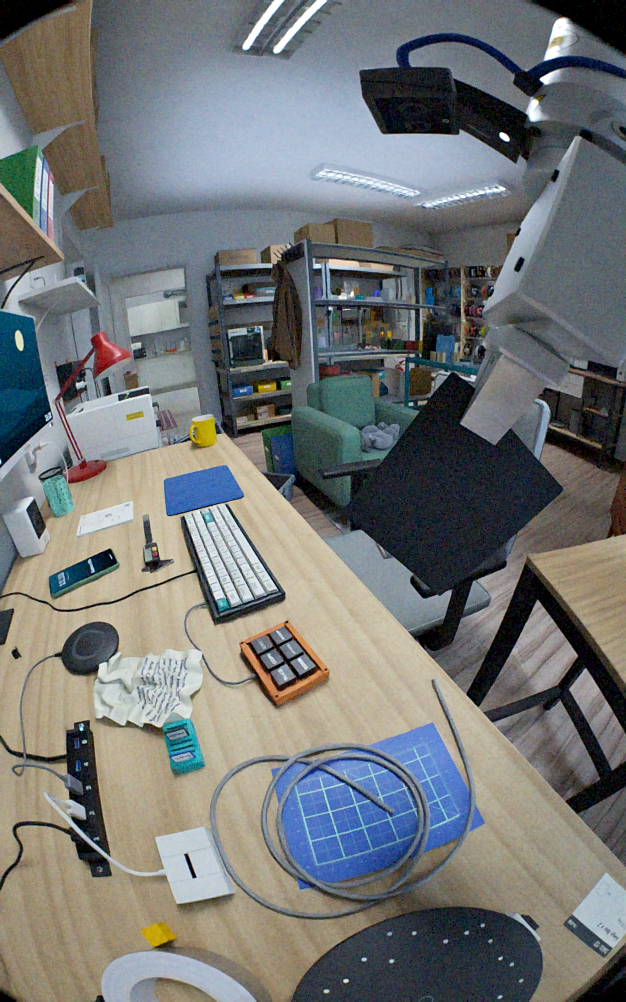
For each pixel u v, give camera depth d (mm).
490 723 303
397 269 3924
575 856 137
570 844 151
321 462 1966
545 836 172
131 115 831
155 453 1152
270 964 105
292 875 190
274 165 1916
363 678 382
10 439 496
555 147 52
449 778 257
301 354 2278
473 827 205
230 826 234
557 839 163
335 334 3678
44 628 452
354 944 110
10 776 229
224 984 69
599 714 805
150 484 917
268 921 148
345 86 832
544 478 143
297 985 77
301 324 2120
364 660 405
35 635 437
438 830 211
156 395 7191
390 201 2771
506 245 2958
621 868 92
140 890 159
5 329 465
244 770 288
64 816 156
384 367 4465
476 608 831
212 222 2909
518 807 210
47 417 734
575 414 2785
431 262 2134
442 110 68
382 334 4053
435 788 250
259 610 493
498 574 1554
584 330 67
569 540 1716
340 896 169
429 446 163
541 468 142
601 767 556
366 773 276
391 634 437
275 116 1162
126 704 350
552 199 53
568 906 89
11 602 501
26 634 437
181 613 492
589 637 359
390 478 181
